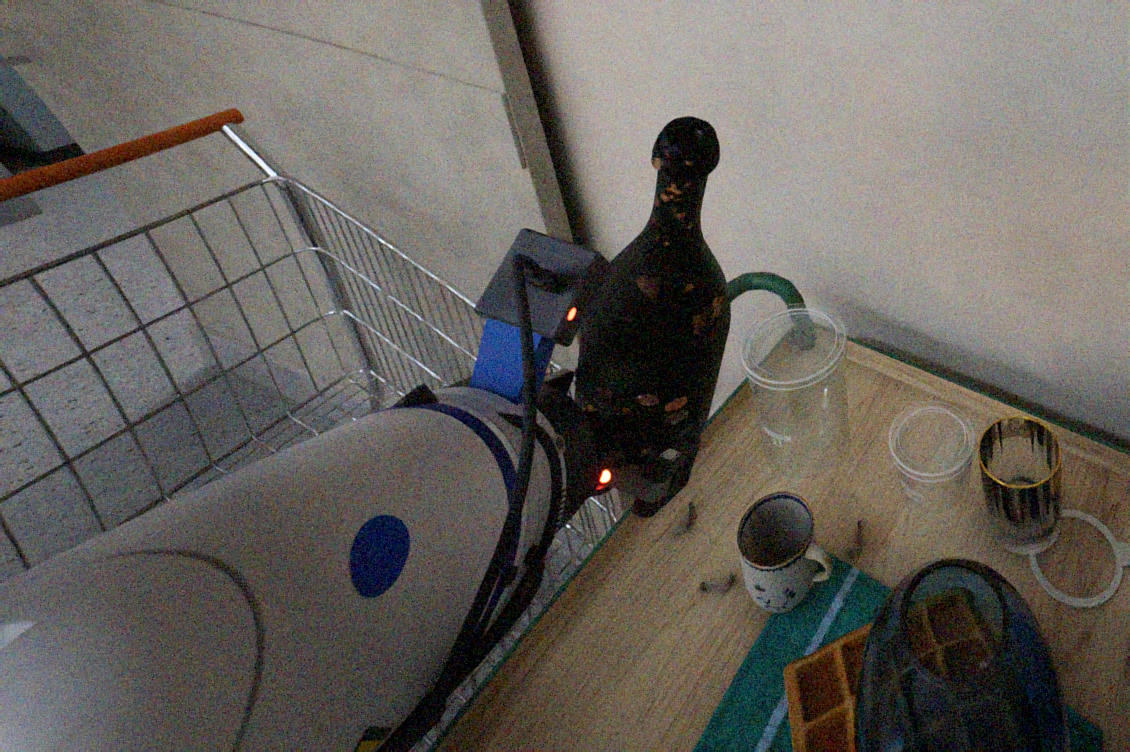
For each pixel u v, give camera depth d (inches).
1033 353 38.47
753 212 44.89
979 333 39.75
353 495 11.34
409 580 11.40
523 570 13.88
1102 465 34.62
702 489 34.65
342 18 52.80
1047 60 31.95
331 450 12.03
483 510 12.81
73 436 88.12
